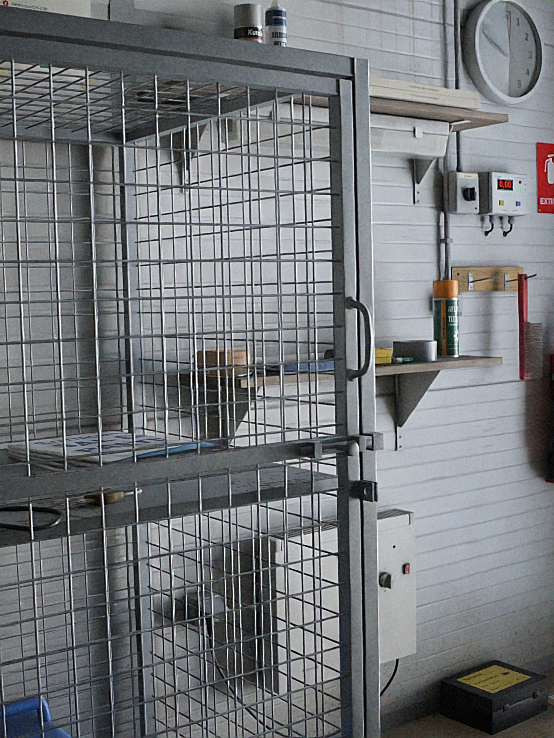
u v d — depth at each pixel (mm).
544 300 3041
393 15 2635
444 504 2827
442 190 2766
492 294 2903
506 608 3005
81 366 2156
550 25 3006
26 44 1223
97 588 2202
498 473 2954
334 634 2485
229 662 2419
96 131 2095
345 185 1530
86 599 2148
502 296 2931
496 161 2889
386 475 2691
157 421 2273
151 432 2265
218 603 2300
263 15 2391
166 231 2263
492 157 2880
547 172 3019
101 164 2162
